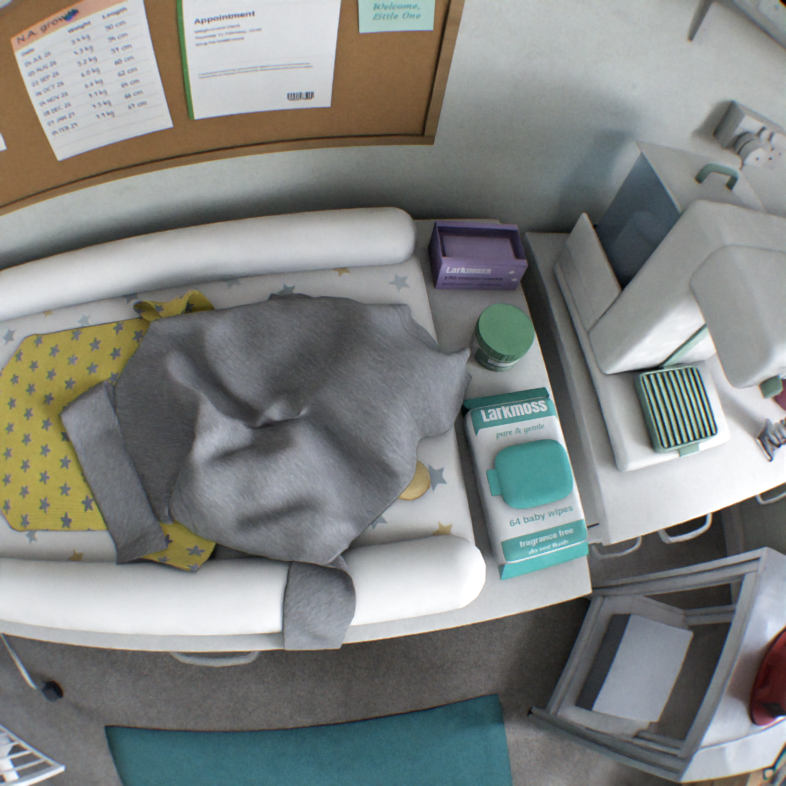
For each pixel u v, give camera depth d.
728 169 0.411
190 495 0.452
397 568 0.444
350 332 0.509
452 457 0.530
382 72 0.444
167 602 0.411
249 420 0.514
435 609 0.449
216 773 1.069
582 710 1.091
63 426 0.482
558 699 1.114
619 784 1.105
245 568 0.439
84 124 0.411
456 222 0.609
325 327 0.524
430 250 0.645
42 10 0.239
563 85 0.479
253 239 0.558
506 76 0.470
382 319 0.530
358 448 0.500
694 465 0.613
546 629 1.315
